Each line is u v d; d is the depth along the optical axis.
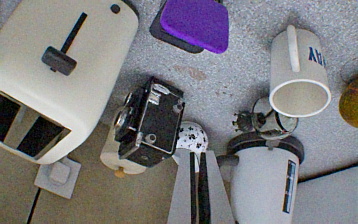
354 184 0.634
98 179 0.656
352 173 0.653
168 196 0.748
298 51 0.359
